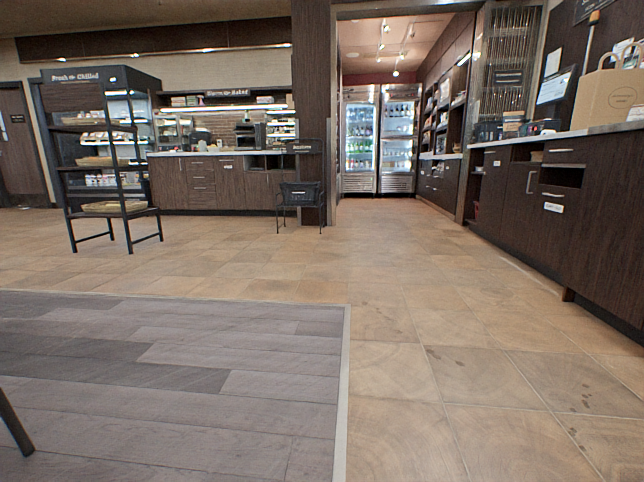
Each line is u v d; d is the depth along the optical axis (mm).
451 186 3746
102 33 4475
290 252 2569
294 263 2290
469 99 3239
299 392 1011
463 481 725
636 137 1191
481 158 3130
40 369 1143
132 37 4435
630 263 1207
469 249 2582
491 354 1193
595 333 1325
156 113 4262
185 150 4446
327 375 1090
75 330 1409
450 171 3796
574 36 2438
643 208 1157
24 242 3027
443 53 4206
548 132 2118
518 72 2985
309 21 3075
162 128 4521
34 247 2838
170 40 4379
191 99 4420
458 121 3906
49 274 2133
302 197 3418
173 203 4347
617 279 1265
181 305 1641
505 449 803
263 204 4179
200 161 4139
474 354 1195
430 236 3037
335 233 3218
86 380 1082
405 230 3310
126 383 1064
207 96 4275
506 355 1186
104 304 1666
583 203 1460
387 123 6340
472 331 1354
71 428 886
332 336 1331
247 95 4203
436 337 1312
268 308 1594
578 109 1580
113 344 1295
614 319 1356
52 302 1699
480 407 940
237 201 4216
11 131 5163
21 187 5414
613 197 1292
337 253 2523
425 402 962
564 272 1583
